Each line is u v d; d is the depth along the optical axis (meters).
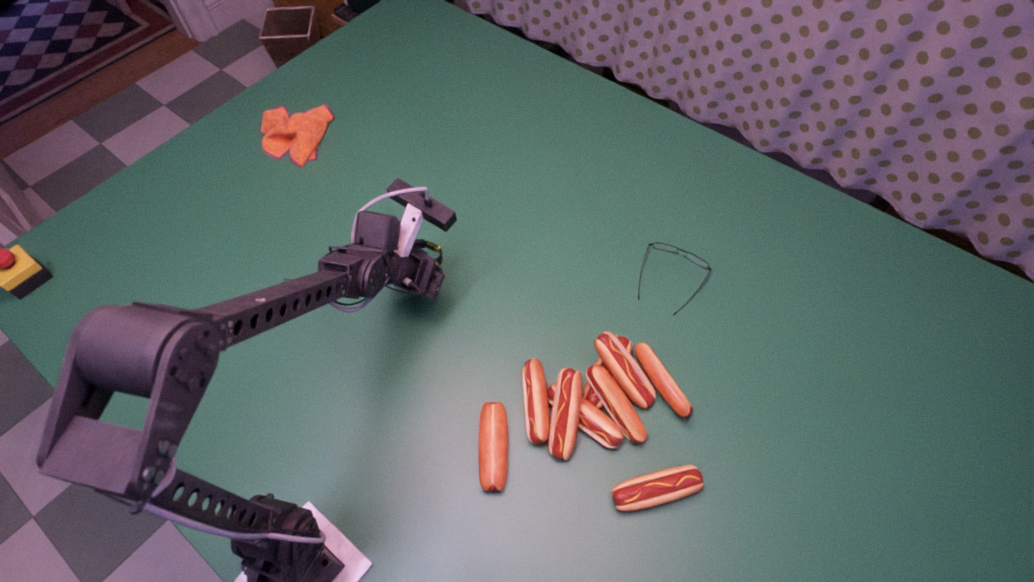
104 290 1.138
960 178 1.081
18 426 1.779
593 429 0.948
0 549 1.595
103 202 1.258
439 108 1.403
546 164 1.301
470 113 1.392
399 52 1.518
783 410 0.992
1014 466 0.939
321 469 0.949
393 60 1.501
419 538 0.892
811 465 0.943
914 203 1.173
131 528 1.619
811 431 0.973
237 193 1.267
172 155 1.330
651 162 1.301
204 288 1.138
